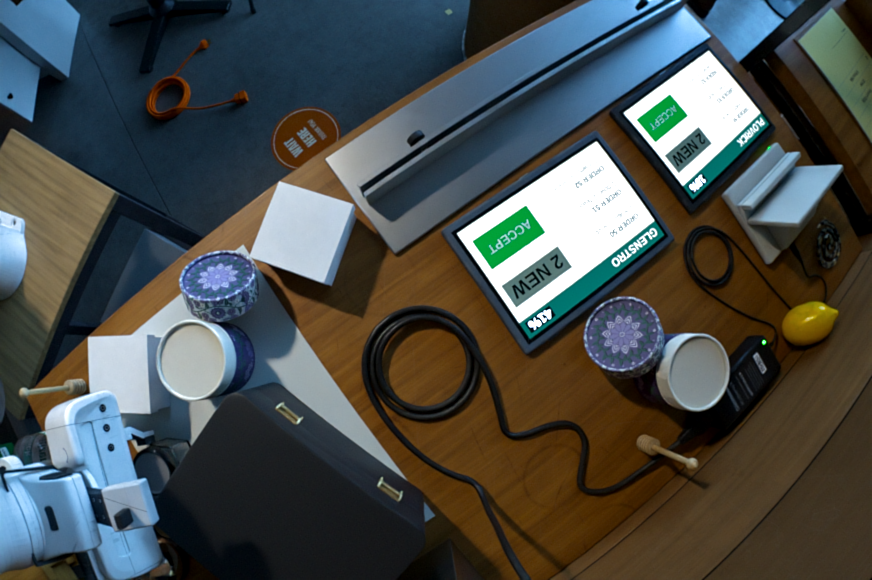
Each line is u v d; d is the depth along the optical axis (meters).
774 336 0.471
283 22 1.546
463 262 0.492
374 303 0.497
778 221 0.437
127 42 1.556
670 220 0.507
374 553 0.353
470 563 0.455
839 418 0.319
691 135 0.509
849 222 0.556
